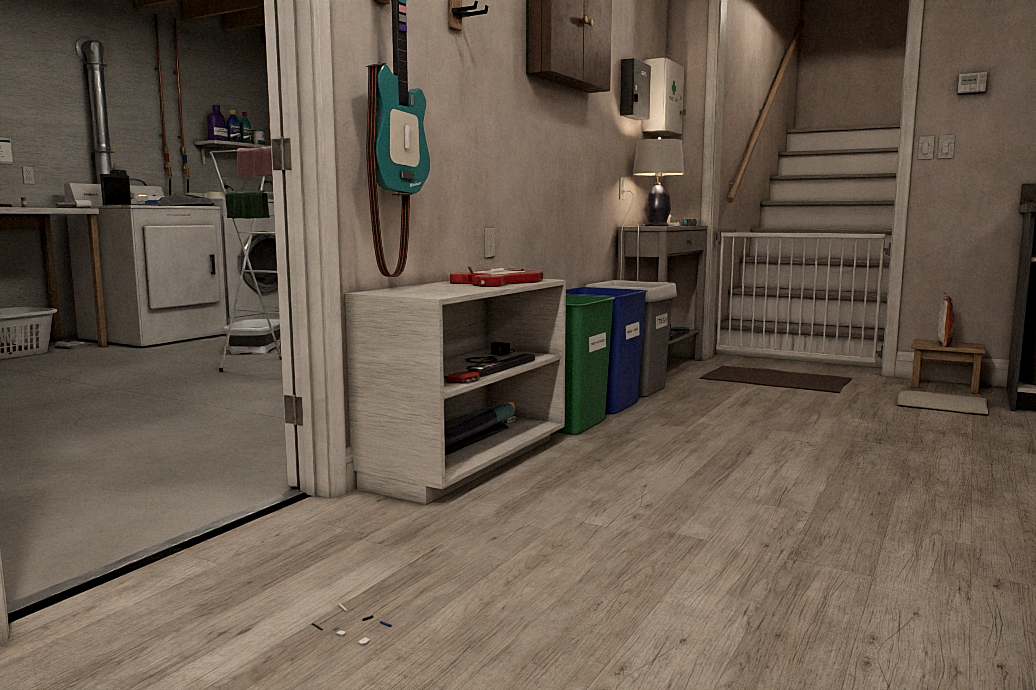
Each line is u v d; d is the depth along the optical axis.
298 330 2.357
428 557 1.977
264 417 3.354
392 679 1.456
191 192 6.303
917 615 1.691
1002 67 3.795
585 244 3.832
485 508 2.309
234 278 5.733
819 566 1.928
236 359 4.716
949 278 4.030
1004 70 3.793
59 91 5.344
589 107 3.749
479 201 2.985
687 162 4.620
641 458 2.788
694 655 1.536
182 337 5.358
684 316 4.760
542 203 3.420
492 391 3.101
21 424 3.240
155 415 3.387
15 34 5.076
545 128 3.389
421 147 2.505
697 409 3.499
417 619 1.673
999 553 2.004
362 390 2.396
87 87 5.508
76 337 5.570
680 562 1.949
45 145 5.293
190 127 6.248
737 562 1.950
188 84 6.202
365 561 1.954
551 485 2.507
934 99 3.954
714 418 3.343
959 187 3.953
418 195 2.656
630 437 3.054
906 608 1.722
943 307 3.858
